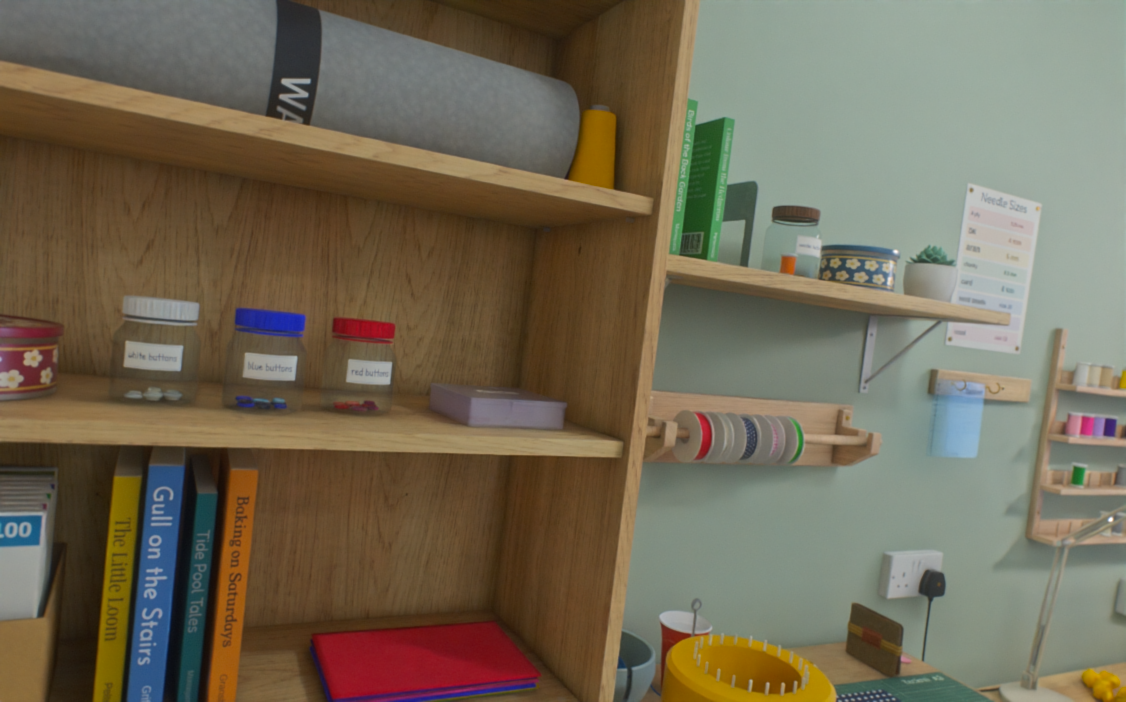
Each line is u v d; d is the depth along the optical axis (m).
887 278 1.207
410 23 0.966
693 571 1.299
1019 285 1.612
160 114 0.602
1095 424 1.715
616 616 0.825
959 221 1.512
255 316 0.715
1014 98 1.550
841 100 1.346
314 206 0.936
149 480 0.668
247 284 0.911
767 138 1.282
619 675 1.023
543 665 0.937
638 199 0.802
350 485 0.988
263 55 0.690
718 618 1.334
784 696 0.865
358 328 0.777
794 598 1.410
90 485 0.858
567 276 0.976
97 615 0.874
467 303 1.035
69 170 0.821
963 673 1.655
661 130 0.810
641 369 0.809
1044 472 1.689
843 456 1.369
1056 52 1.595
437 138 0.786
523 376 1.069
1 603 0.624
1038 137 1.595
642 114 0.847
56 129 0.714
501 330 1.061
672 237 1.020
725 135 1.042
